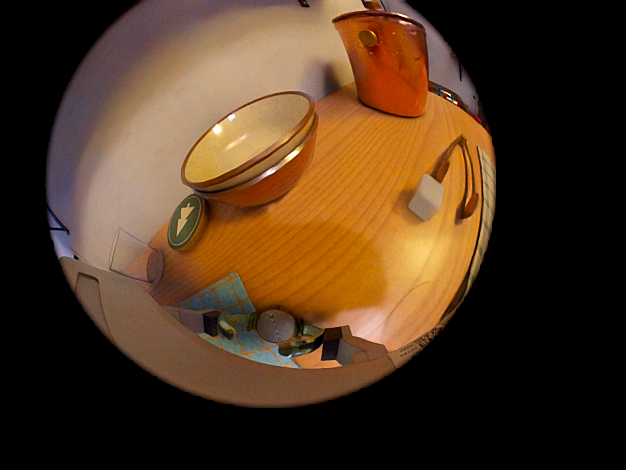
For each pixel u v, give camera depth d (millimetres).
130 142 125
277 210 137
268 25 126
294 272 92
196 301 94
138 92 97
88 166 74
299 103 125
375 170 113
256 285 95
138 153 142
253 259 113
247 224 141
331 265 84
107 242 134
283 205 137
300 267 93
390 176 100
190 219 163
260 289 92
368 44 70
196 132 186
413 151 97
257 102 166
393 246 67
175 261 146
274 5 93
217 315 56
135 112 110
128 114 103
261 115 177
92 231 96
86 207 81
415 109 104
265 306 80
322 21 141
